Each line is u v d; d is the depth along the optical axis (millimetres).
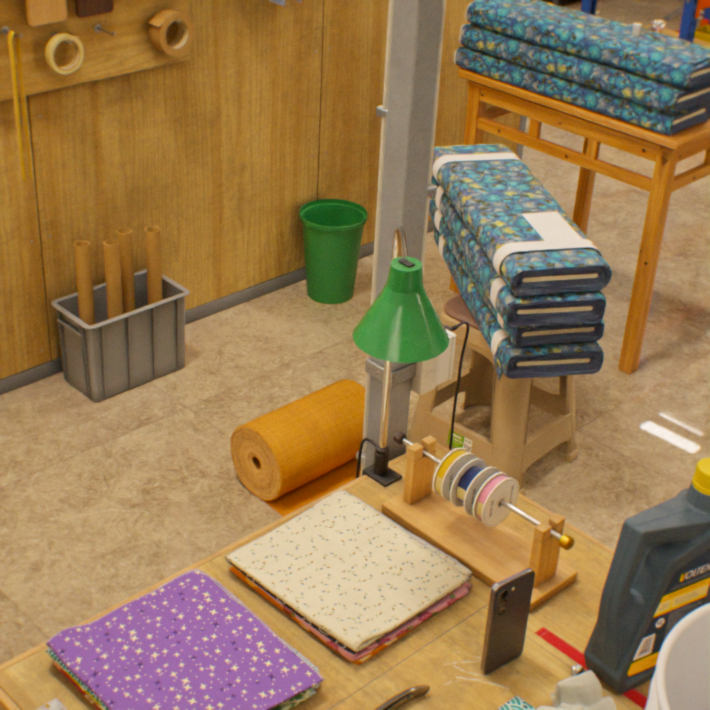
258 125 3904
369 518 1889
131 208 3692
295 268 4289
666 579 1571
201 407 3632
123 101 3517
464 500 1814
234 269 4089
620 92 3522
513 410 3202
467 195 3131
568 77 3636
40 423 3526
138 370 3683
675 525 1549
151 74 3546
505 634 1644
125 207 3675
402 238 1686
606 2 7680
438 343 1609
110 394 3646
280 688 1579
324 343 3978
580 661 1688
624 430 3626
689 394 3811
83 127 3461
